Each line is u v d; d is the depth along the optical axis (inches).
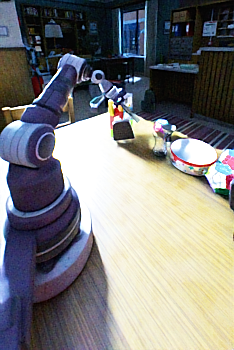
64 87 12.97
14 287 8.17
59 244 11.33
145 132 32.06
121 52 285.60
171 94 133.21
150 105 113.81
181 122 102.31
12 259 9.24
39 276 10.93
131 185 20.14
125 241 14.45
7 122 38.55
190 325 10.11
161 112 117.38
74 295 11.39
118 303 11.01
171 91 133.18
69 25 245.61
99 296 11.33
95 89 149.61
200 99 100.90
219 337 9.68
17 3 207.58
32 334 9.88
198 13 165.99
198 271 12.49
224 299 11.11
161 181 20.66
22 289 8.10
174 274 12.34
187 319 10.33
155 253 13.59
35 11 214.48
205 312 10.59
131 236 14.82
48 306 10.93
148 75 239.18
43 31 223.96
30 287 8.24
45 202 10.90
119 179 21.06
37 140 9.96
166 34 210.98
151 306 10.86
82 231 13.45
